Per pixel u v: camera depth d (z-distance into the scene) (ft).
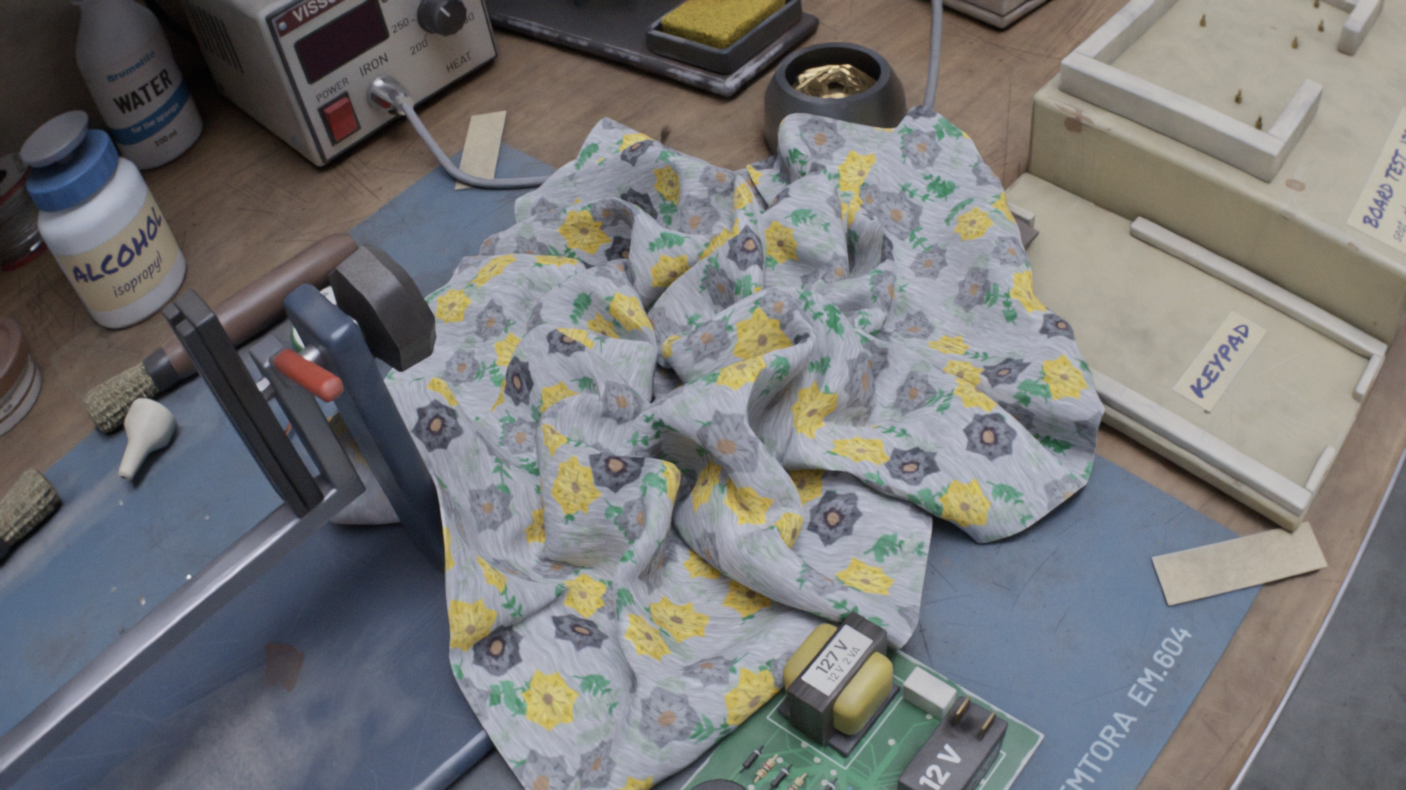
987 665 1.024
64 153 1.370
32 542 1.298
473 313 1.397
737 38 1.698
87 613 1.209
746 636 1.055
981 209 1.316
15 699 1.133
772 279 1.390
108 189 1.442
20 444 1.437
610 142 1.583
